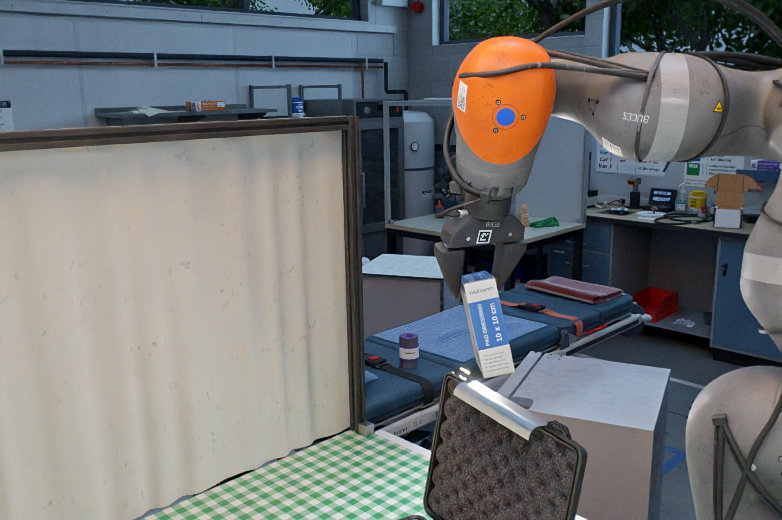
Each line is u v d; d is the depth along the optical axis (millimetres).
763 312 962
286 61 6040
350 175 1723
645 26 12400
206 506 1547
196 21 5390
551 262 5562
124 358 1436
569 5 12541
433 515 1419
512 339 2852
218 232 1550
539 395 2201
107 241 1378
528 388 2253
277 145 1620
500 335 1032
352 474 1667
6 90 4608
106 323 1406
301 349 1748
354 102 5786
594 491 2070
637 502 2025
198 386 1559
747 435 956
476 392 1296
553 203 5284
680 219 4936
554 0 12808
